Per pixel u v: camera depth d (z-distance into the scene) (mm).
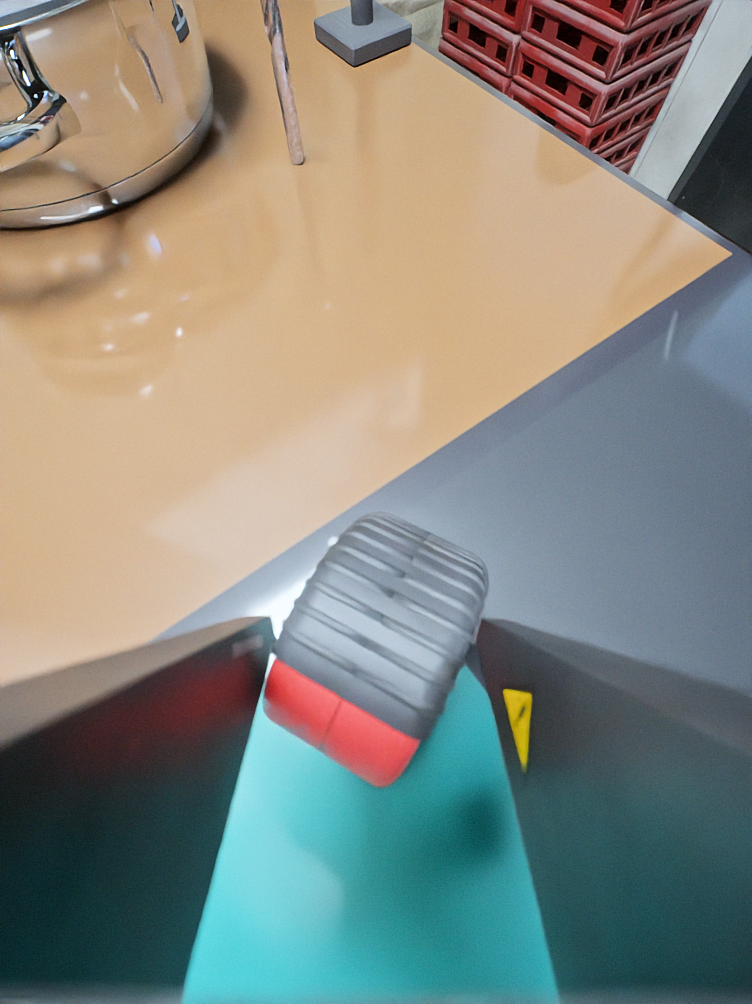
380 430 206
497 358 220
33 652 171
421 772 152
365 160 285
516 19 1253
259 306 238
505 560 180
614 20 1070
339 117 305
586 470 195
